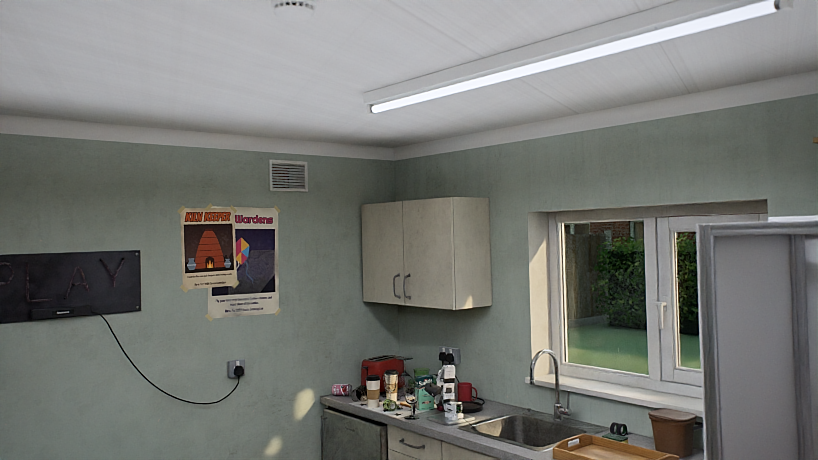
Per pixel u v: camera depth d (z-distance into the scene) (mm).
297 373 4007
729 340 1841
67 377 3230
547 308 3751
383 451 3648
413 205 3911
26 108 2898
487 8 1740
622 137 3233
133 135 3437
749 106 2799
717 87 2797
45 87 2518
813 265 2104
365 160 4361
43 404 3165
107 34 1893
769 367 2000
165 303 3526
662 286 3285
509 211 3764
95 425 3303
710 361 1734
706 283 1739
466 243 3749
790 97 2684
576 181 3430
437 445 3363
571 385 3451
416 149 4321
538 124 3558
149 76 2375
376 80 2503
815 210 2621
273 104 2905
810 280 2110
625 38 1887
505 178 3784
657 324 3294
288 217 3994
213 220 3700
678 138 3025
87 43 1975
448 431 3288
